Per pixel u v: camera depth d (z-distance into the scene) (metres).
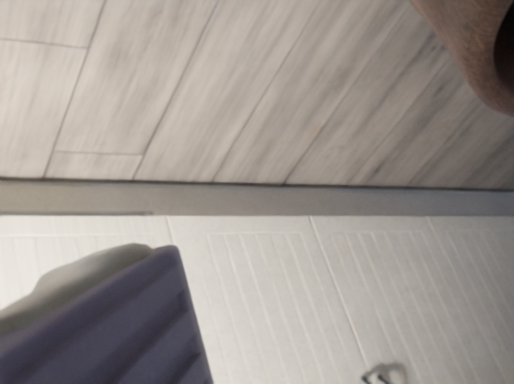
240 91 1.955
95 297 0.057
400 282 2.245
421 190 2.661
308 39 1.868
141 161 2.077
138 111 1.906
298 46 1.878
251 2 1.714
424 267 2.326
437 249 2.400
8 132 1.835
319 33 1.862
